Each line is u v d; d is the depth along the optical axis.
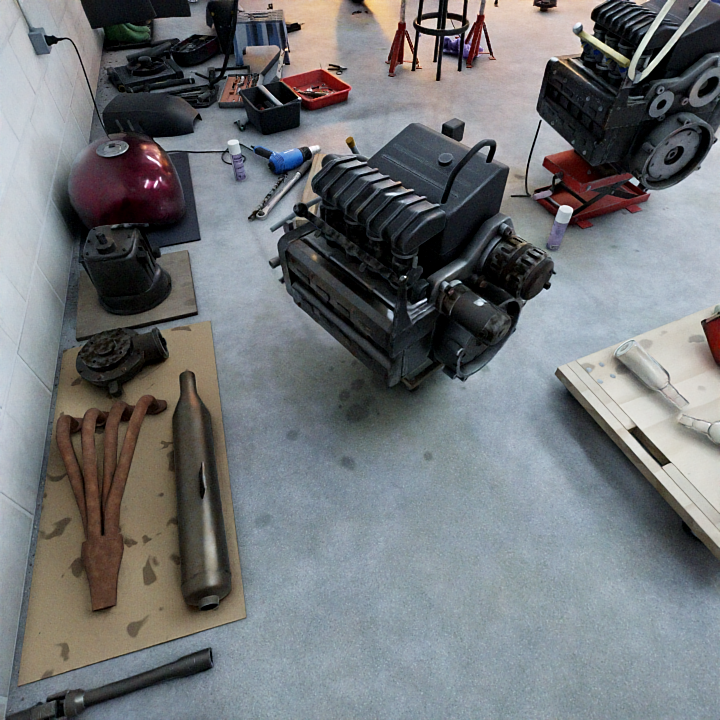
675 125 1.575
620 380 1.309
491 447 1.351
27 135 1.740
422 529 1.209
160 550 1.181
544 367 1.526
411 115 2.628
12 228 1.472
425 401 1.451
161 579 1.139
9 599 1.074
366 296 1.053
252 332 1.638
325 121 2.599
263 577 1.143
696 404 1.257
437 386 1.486
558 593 1.112
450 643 1.052
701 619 1.074
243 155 2.369
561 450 1.342
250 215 2.029
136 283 1.600
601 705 0.979
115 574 1.106
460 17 2.854
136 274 1.580
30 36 1.965
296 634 1.067
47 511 1.248
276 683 1.011
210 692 1.003
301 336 1.624
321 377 1.514
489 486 1.278
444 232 1.001
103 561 1.098
